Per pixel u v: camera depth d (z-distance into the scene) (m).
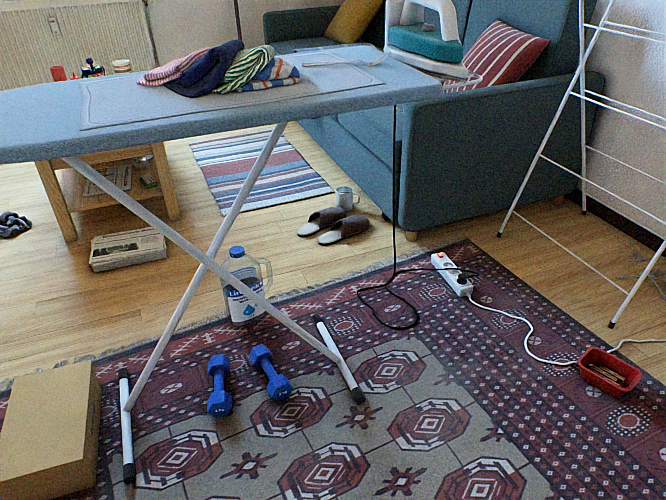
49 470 1.157
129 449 1.297
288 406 1.425
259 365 1.529
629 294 1.605
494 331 1.654
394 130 1.402
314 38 3.401
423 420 1.376
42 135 0.803
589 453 1.282
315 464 1.275
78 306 1.817
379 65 1.103
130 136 0.815
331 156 2.683
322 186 2.530
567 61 2.023
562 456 1.277
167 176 2.183
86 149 0.800
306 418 1.390
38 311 1.799
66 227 2.136
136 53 3.392
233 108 0.890
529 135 2.008
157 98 0.944
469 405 1.413
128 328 1.715
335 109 0.923
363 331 1.668
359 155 2.308
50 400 1.312
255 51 0.946
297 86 0.986
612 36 1.990
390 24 1.188
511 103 1.892
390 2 1.162
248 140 3.059
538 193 2.201
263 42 3.747
